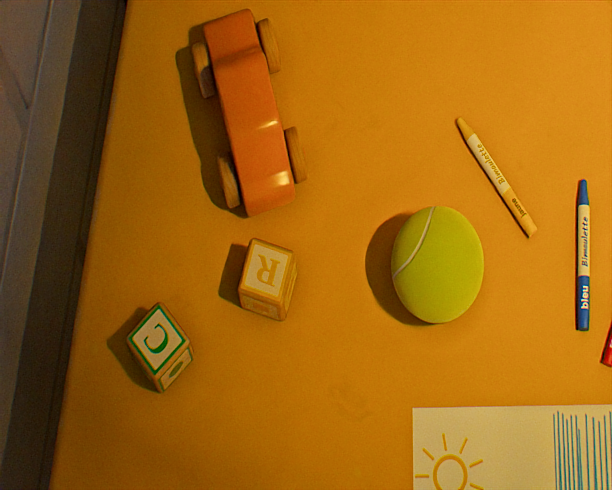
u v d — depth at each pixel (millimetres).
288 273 1162
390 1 1267
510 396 1167
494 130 1233
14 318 1255
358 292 1193
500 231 1207
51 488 1148
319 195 1217
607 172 1221
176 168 1224
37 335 1331
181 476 1149
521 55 1252
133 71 1249
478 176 1221
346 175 1222
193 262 1200
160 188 1219
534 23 1260
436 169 1223
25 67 1221
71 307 1448
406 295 1146
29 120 1254
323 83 1245
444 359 1176
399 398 1167
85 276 1198
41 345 1347
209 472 1150
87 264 1201
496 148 1228
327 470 1151
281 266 1163
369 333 1183
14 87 1203
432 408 1164
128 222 1210
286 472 1150
